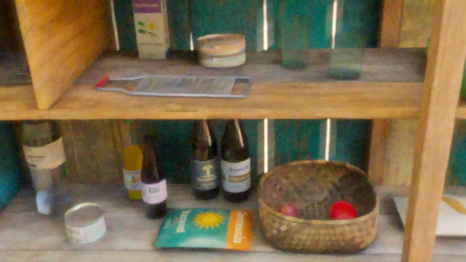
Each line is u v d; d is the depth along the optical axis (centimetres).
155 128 142.2
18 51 128.3
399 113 92.0
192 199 136.3
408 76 106.2
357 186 131.6
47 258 117.0
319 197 134.5
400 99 95.7
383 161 137.7
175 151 145.0
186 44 131.4
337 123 138.8
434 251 115.6
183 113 94.1
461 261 112.8
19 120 137.9
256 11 126.9
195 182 133.7
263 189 130.8
